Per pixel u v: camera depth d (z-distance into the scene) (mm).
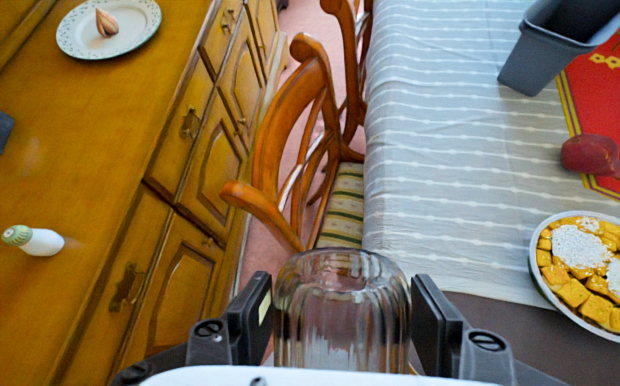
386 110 623
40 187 588
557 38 502
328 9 714
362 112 1006
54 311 481
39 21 821
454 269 477
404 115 612
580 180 530
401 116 611
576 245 428
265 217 510
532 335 432
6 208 572
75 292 492
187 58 728
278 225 541
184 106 747
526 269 470
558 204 513
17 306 489
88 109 673
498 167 552
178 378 65
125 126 644
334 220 848
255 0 1196
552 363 416
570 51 499
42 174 601
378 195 551
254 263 1284
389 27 730
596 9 587
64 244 531
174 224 749
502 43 691
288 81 602
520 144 570
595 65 640
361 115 1020
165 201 733
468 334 90
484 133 587
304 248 719
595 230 437
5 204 576
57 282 501
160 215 687
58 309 482
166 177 697
